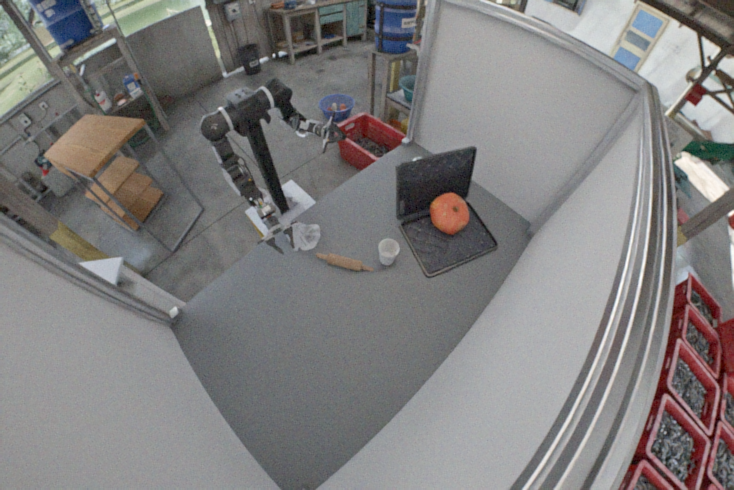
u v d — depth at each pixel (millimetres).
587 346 221
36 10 971
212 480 441
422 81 1085
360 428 752
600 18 3724
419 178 1032
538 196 1055
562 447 118
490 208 1216
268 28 3319
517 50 726
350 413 776
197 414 623
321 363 859
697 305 1403
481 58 846
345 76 3314
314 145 2518
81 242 1172
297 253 1072
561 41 573
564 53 615
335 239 1109
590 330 236
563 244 576
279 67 3524
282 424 746
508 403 282
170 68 2749
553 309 378
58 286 404
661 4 1463
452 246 1095
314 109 2859
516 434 214
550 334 325
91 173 1038
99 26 1431
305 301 971
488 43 783
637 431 98
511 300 687
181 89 3082
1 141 1486
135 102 2682
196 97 3155
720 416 871
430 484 257
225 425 708
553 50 635
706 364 1083
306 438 728
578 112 706
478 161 1201
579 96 669
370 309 962
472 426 312
